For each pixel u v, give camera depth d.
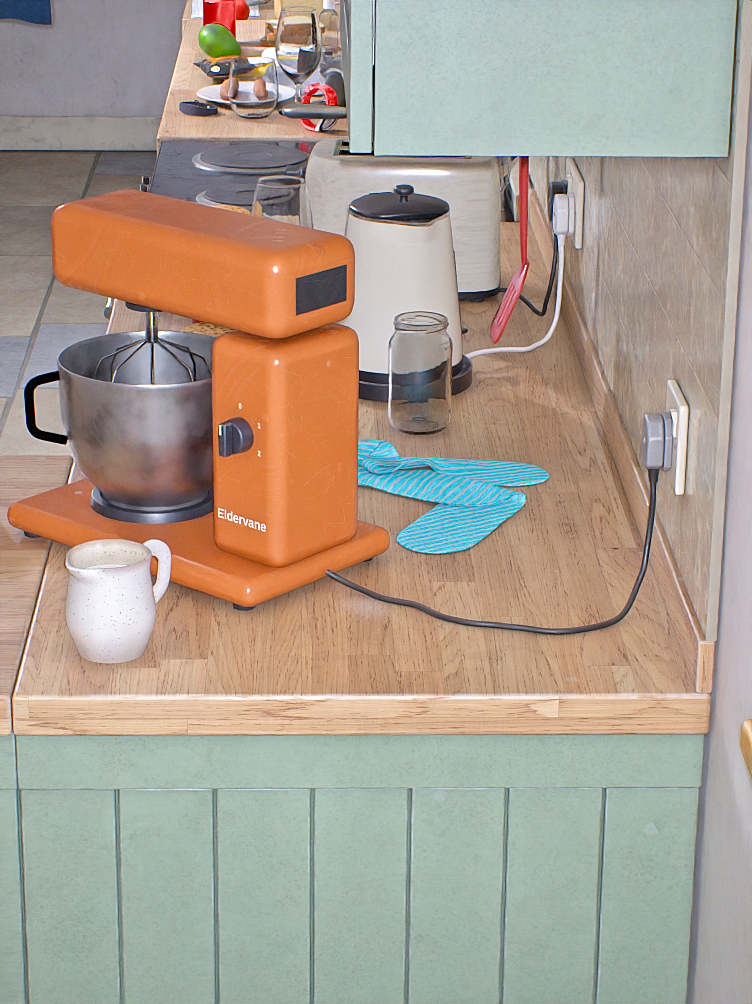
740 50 2.041
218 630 2.355
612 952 2.343
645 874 2.316
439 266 2.996
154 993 2.344
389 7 2.041
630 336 2.724
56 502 2.576
